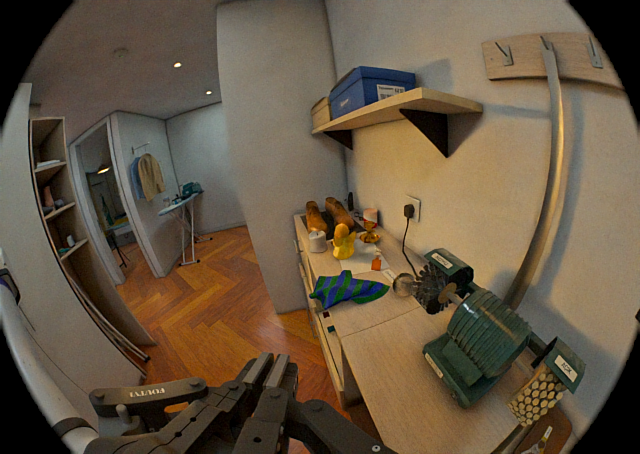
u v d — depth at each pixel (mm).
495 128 274
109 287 872
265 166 1108
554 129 127
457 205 452
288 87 954
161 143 2453
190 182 2958
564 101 94
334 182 1256
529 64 120
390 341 385
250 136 1016
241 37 742
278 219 1257
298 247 1373
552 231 191
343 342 404
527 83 153
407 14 327
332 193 1282
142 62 776
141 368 849
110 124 1254
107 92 805
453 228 483
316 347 1243
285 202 1226
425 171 550
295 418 53
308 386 966
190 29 712
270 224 1256
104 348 576
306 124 1070
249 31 736
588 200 102
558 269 177
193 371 1013
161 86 1355
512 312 193
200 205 3318
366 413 604
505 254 316
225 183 3307
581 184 113
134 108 1482
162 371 947
